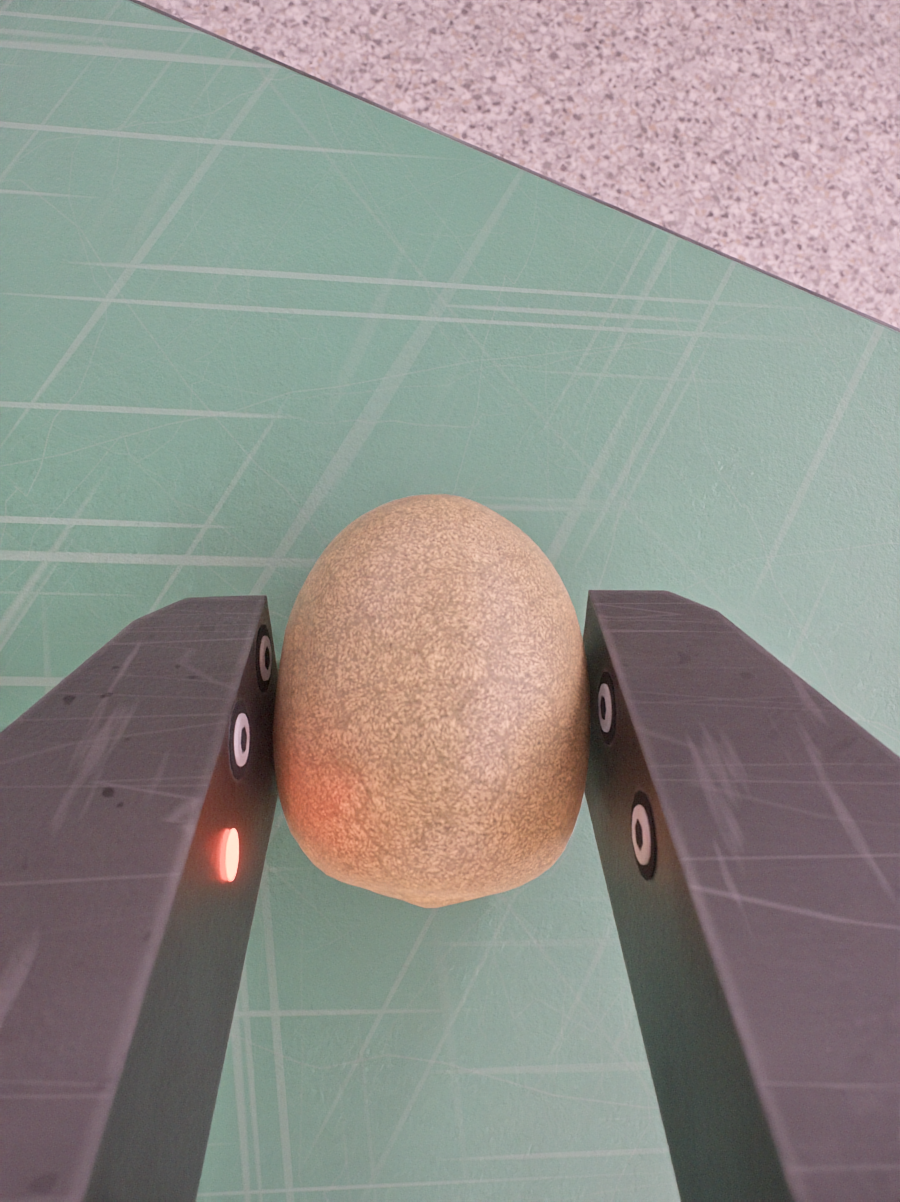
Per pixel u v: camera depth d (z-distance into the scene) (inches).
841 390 5.60
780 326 5.63
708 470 5.40
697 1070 2.42
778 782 2.86
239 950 3.25
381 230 5.45
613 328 5.50
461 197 5.55
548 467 5.29
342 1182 4.47
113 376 5.09
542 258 5.53
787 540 5.37
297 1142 4.48
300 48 40.29
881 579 5.39
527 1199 4.55
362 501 5.12
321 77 40.14
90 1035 2.08
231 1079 4.50
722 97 42.34
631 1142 4.65
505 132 40.68
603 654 3.64
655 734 3.06
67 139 5.32
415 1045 4.62
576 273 5.54
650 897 2.91
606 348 5.47
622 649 3.53
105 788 2.82
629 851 3.21
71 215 5.24
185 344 5.17
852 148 42.63
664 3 42.95
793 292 5.69
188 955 2.57
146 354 5.14
